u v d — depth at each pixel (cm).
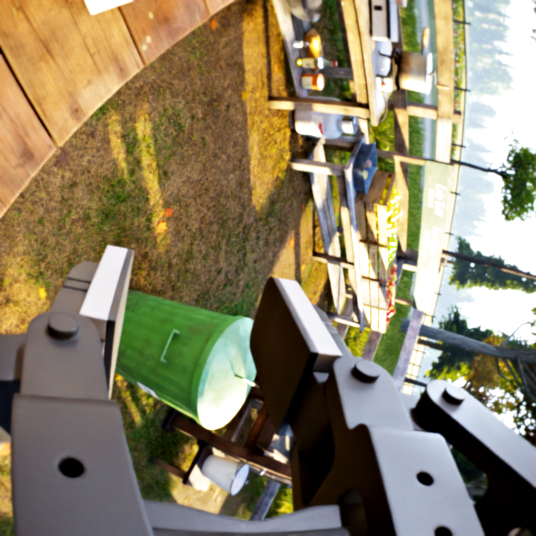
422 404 7.1
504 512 5.2
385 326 452.9
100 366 5.1
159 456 222.6
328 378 7.1
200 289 227.1
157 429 216.2
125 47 34.0
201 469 212.8
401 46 289.6
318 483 6.8
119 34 32.5
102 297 7.0
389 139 575.5
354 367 7.0
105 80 33.5
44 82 27.3
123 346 150.2
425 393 7.1
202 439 212.5
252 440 206.4
